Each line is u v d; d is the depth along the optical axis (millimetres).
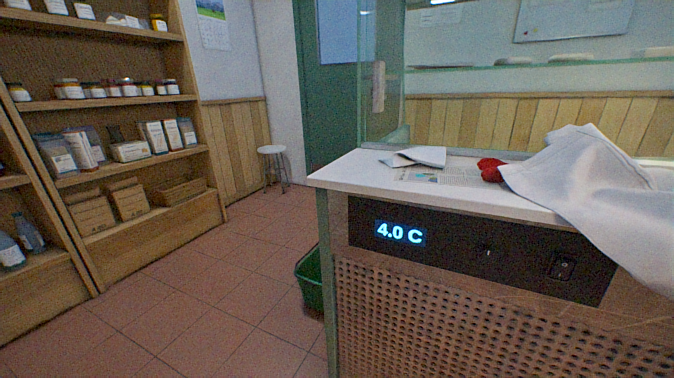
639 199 338
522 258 414
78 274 1387
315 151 2743
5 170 1228
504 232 412
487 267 445
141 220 1611
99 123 1555
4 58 1209
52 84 1358
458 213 437
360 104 687
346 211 540
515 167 443
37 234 1299
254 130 2699
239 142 2542
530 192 402
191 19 1965
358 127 713
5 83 1137
